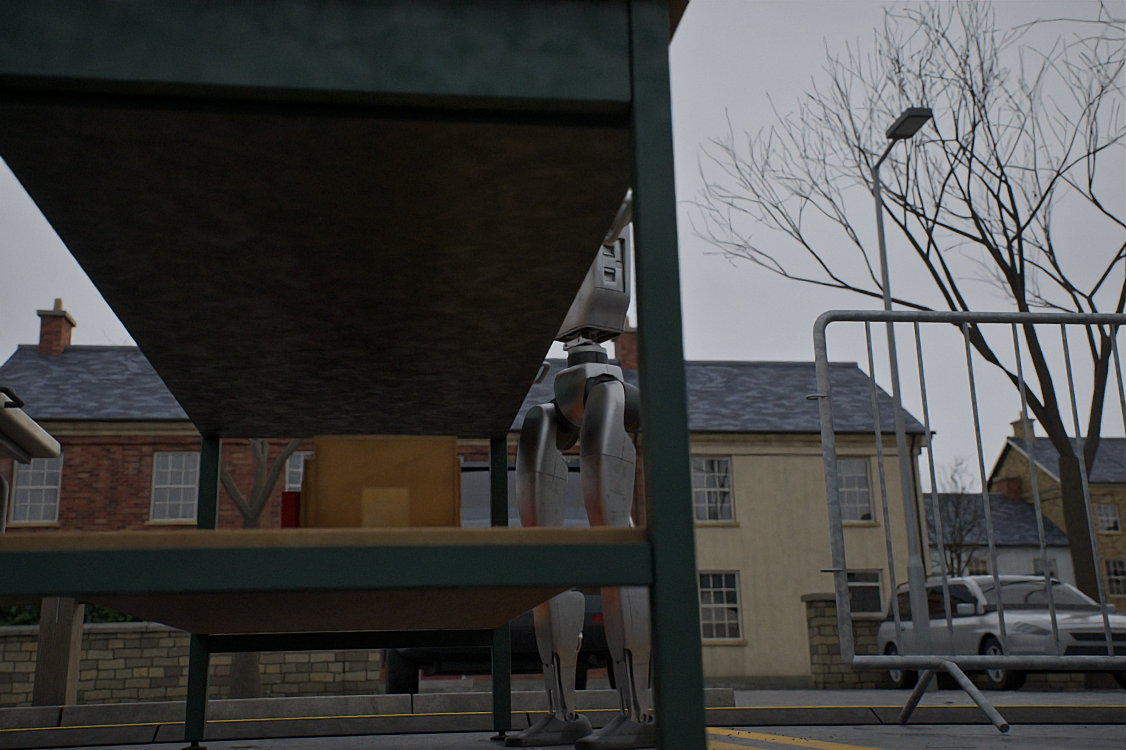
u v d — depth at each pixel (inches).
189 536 44.17
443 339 80.19
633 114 48.96
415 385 92.31
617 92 49.08
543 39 49.28
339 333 78.35
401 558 43.44
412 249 63.55
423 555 43.55
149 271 66.19
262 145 51.16
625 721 90.30
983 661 123.50
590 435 95.07
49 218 58.68
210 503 108.66
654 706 44.24
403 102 48.72
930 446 129.01
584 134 50.68
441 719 130.18
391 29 48.60
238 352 82.29
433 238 62.05
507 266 66.42
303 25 48.19
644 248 47.31
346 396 95.34
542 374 98.42
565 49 49.28
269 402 96.77
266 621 89.85
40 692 139.29
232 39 47.68
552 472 101.75
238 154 51.99
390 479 49.77
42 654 140.30
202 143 50.91
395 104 48.87
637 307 47.72
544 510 100.85
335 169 53.61
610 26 49.78
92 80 46.73
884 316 131.72
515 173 54.37
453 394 95.42
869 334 131.41
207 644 105.67
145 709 134.57
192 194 56.08
